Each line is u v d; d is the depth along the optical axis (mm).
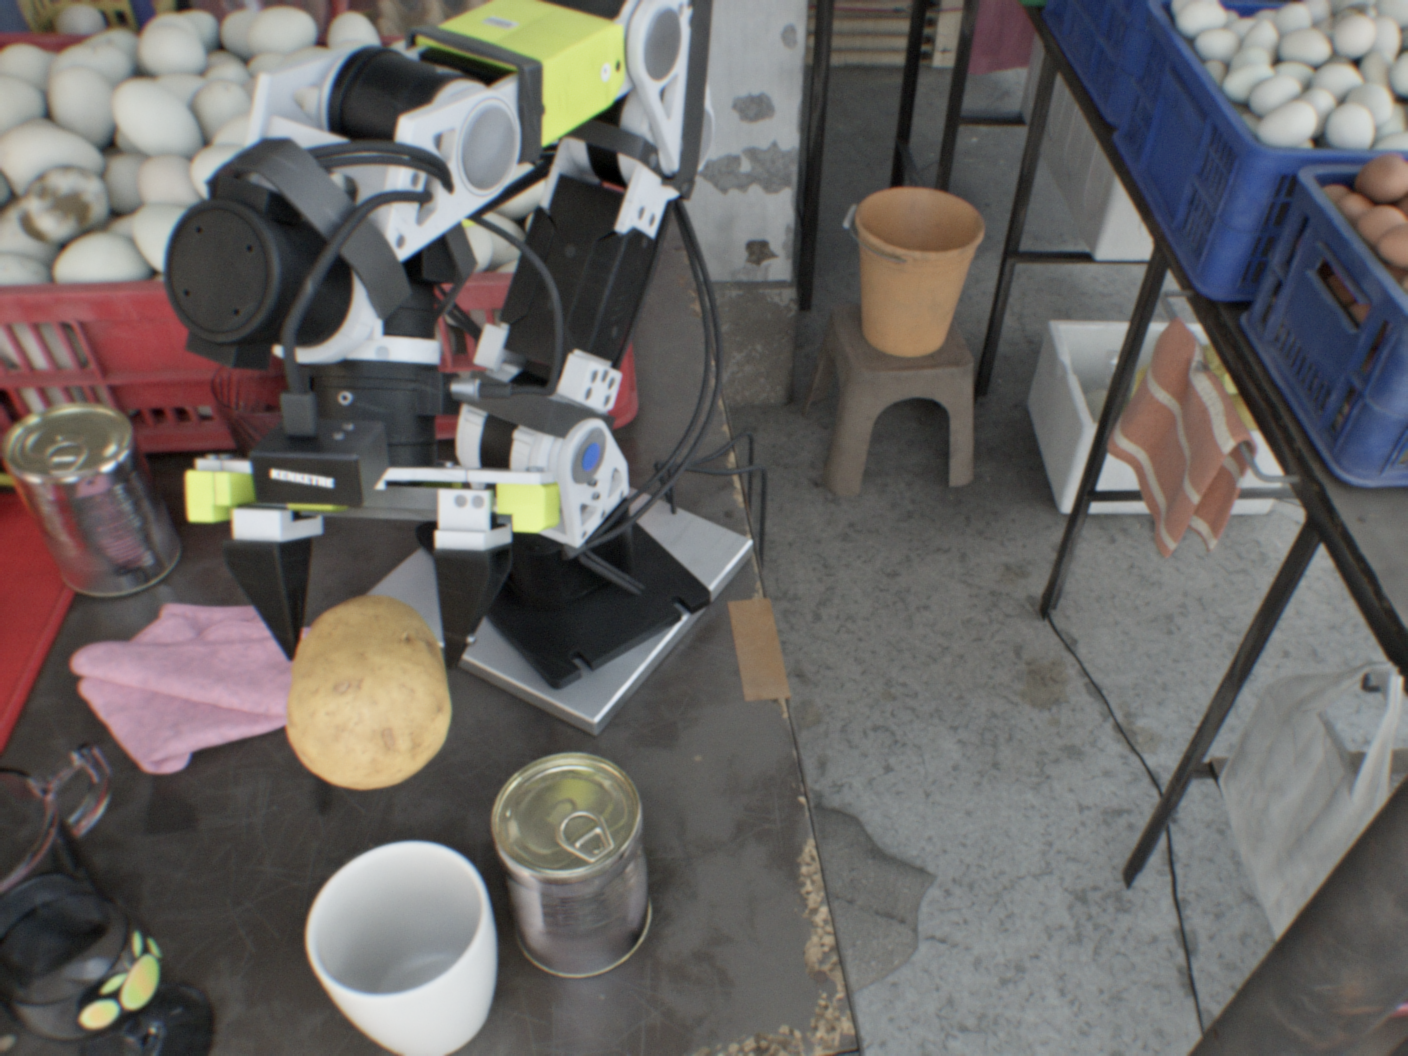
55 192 791
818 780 1809
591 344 685
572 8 605
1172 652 2040
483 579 542
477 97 503
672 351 1037
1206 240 1374
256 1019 616
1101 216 2190
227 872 671
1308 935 452
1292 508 2321
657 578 815
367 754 521
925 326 2079
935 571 2134
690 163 691
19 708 733
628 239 679
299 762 724
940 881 1705
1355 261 1112
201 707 737
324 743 518
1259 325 1304
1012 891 1702
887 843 1742
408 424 541
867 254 2010
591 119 660
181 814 694
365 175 489
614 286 684
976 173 3170
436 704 542
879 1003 1574
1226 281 1348
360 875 578
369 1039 613
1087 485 1831
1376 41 1349
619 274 684
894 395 2132
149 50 926
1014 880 1715
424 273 527
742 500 913
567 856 574
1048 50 1938
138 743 705
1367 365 1144
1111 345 2371
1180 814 1813
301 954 641
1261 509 2287
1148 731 1919
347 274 494
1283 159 1237
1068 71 1847
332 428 489
